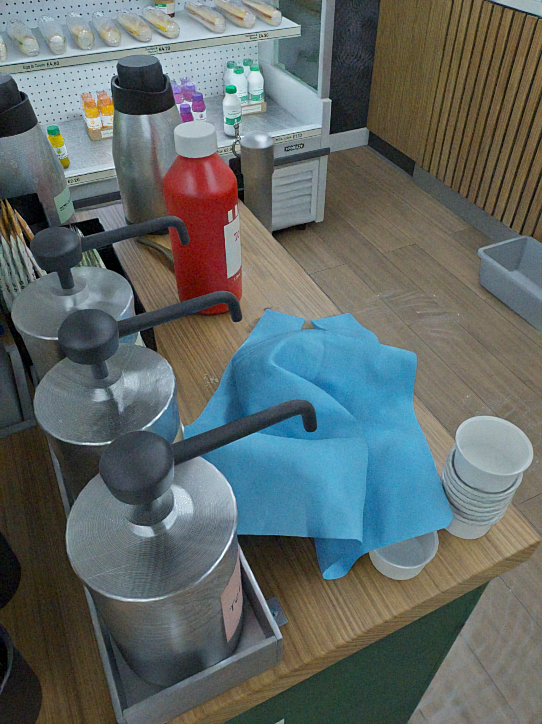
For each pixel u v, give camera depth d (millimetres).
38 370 531
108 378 427
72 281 505
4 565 470
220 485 378
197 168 635
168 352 715
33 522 545
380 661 608
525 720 1213
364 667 594
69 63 1906
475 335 2100
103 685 443
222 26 2070
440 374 1955
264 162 966
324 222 2674
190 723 427
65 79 2295
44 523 544
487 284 2278
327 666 486
